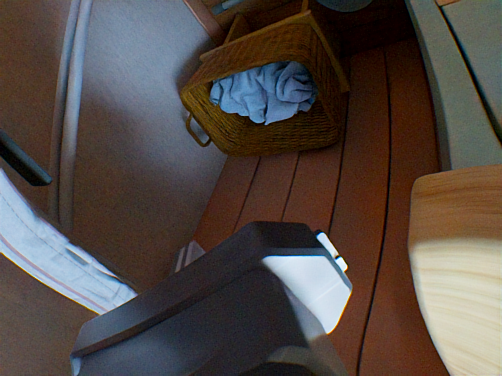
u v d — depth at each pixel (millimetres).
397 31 814
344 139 744
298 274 91
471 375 115
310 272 91
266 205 750
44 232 188
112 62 759
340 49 959
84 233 622
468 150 93
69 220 363
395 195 533
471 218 54
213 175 936
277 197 747
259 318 68
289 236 101
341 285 92
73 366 96
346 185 639
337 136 677
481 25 126
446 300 71
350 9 632
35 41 622
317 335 72
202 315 84
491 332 74
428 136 558
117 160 718
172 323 89
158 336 86
